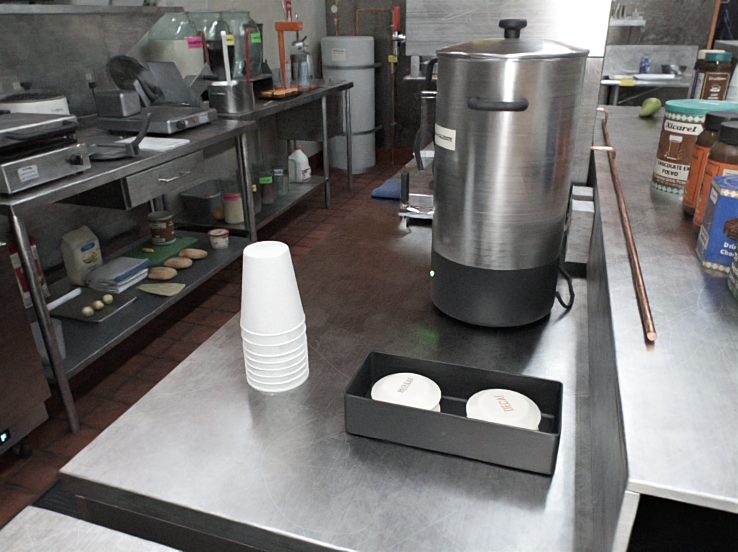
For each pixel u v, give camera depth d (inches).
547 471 25.77
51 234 109.88
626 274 30.40
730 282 28.43
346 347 36.15
